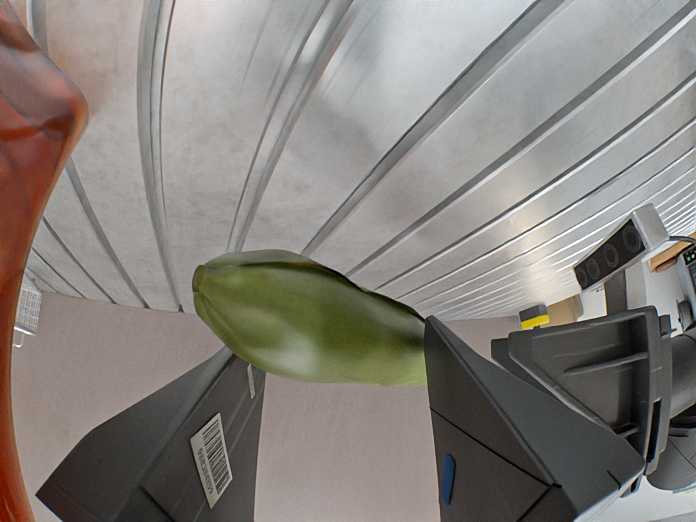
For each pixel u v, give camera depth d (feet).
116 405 0.774
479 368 0.188
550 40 0.188
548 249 0.808
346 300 0.216
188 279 0.749
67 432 0.563
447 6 0.178
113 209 0.397
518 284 1.216
